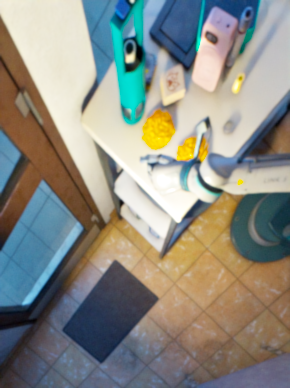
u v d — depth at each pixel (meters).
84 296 1.759
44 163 0.759
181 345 1.748
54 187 0.884
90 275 1.704
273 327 1.603
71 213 1.143
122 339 1.808
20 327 1.701
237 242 1.448
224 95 0.634
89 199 1.149
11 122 0.578
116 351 1.849
